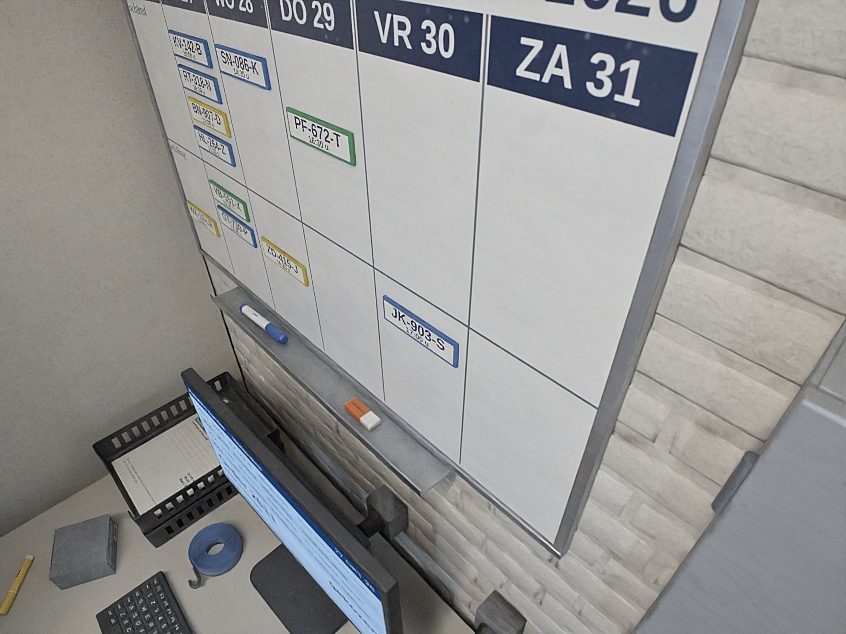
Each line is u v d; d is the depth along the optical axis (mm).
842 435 225
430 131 455
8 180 877
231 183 844
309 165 634
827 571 261
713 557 318
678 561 497
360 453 1029
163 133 971
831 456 233
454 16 380
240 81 666
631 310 380
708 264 345
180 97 840
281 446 1232
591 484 528
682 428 421
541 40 339
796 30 250
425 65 424
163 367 1280
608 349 420
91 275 1055
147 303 1172
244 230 881
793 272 304
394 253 585
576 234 391
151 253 1124
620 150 335
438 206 493
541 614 768
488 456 638
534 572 723
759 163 291
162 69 844
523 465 589
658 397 427
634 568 553
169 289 1194
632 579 563
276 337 914
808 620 284
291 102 599
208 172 899
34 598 1017
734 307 342
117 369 1194
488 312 511
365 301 688
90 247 1028
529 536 685
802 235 292
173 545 1109
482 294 505
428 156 472
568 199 382
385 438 761
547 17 329
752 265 320
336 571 757
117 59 908
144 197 1058
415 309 607
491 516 746
